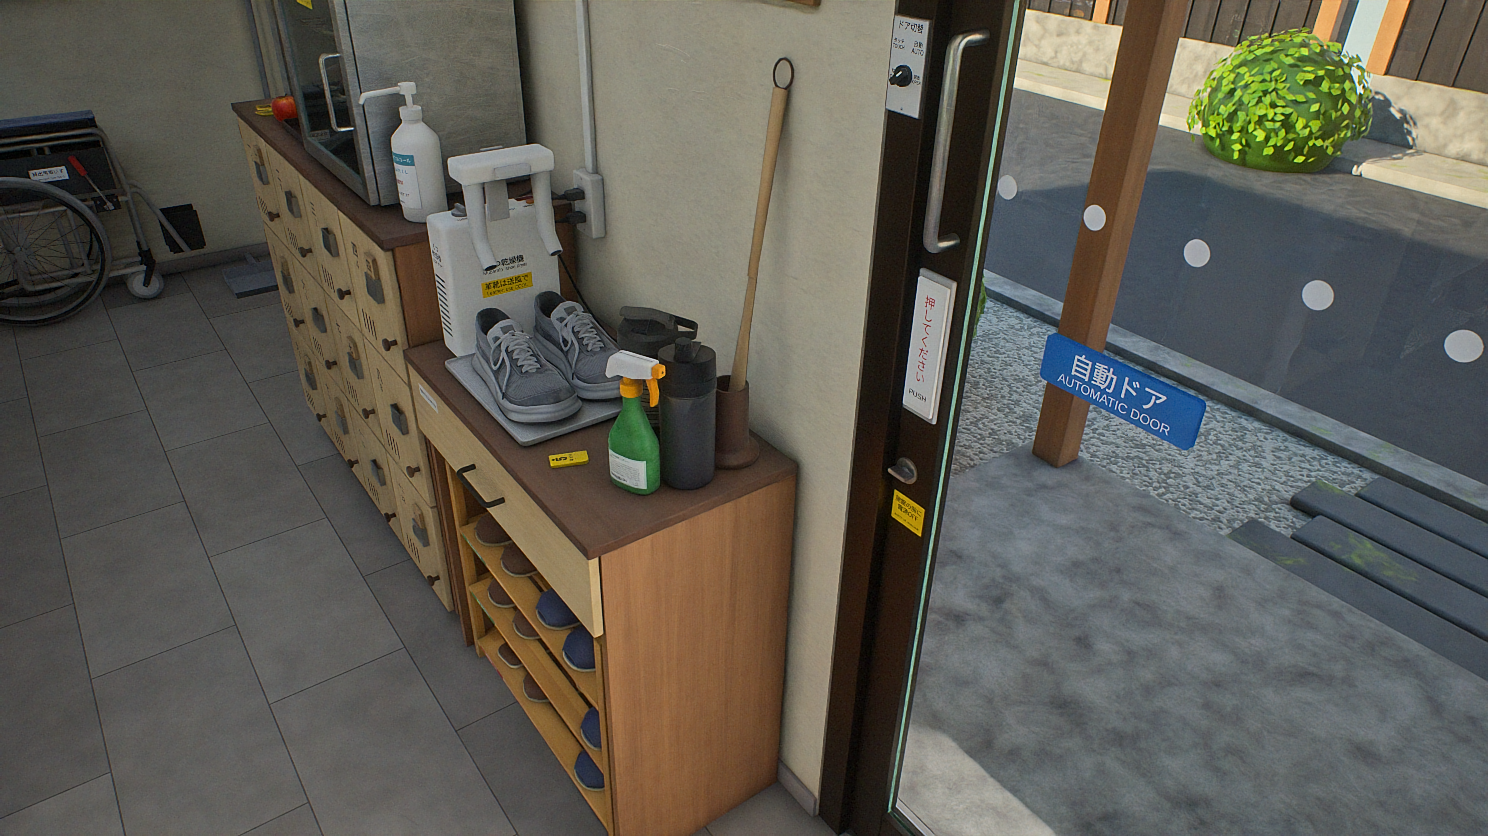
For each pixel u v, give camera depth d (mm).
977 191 1153
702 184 1569
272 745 2013
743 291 1564
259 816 1871
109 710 2082
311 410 3143
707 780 1808
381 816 1877
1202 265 966
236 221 4115
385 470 2344
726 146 1485
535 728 2066
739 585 1609
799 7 1263
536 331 1824
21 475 2803
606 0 1641
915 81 1139
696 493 1482
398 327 1859
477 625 2187
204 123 3888
